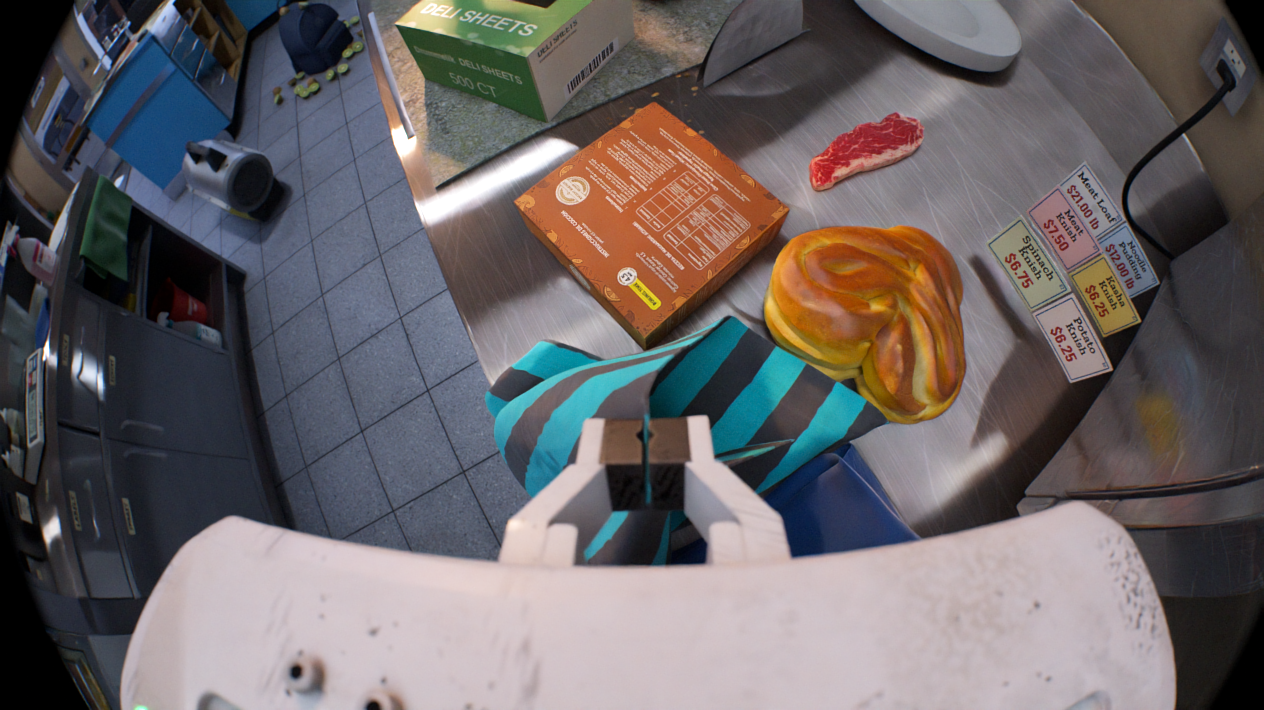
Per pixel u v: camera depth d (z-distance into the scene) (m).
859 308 0.237
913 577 0.056
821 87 0.349
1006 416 0.266
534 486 0.260
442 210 0.322
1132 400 0.188
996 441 0.262
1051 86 0.366
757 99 0.344
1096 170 0.330
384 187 1.418
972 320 0.287
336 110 1.564
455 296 0.301
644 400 0.122
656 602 0.057
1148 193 0.306
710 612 0.056
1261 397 0.059
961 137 0.335
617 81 0.349
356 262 1.337
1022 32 0.362
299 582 0.055
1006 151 0.332
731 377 0.274
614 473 0.096
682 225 0.269
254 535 0.062
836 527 0.240
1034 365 0.275
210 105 1.320
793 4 0.319
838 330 0.239
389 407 1.199
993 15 0.347
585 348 0.288
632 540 0.134
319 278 1.328
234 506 0.856
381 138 1.489
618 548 0.146
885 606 0.053
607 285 0.259
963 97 0.350
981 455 0.260
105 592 0.295
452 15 0.290
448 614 0.055
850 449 0.254
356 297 1.301
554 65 0.299
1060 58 0.334
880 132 0.322
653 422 0.105
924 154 0.328
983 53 0.314
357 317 1.281
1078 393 0.267
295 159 1.500
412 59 0.375
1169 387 0.156
